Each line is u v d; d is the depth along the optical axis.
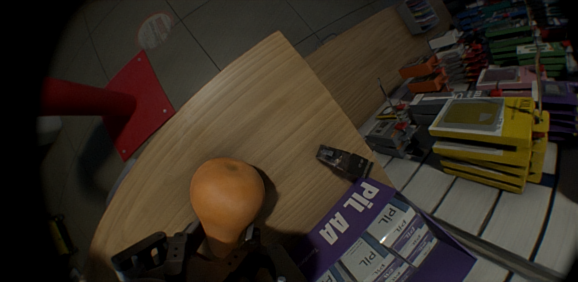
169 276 0.063
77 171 0.552
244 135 0.184
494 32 0.336
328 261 0.166
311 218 0.222
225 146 0.178
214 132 0.172
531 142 0.140
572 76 0.129
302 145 0.207
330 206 0.229
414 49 0.862
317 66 0.691
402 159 0.452
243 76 0.176
